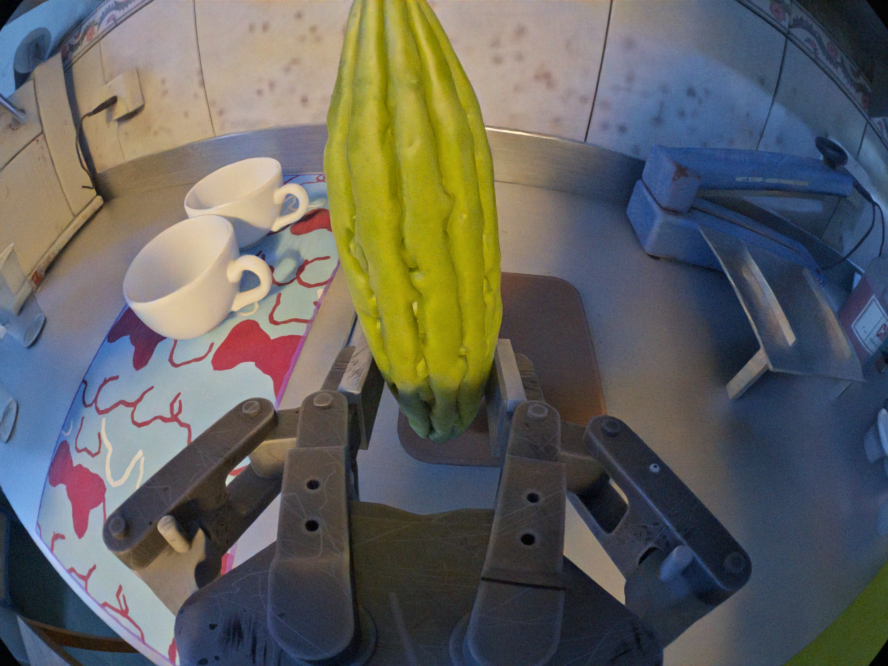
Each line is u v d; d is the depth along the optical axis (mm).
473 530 58
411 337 77
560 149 360
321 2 246
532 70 303
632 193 349
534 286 286
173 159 390
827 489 156
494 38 279
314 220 343
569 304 276
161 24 215
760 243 284
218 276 204
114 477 160
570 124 346
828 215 299
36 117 162
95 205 400
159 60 263
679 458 197
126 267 303
